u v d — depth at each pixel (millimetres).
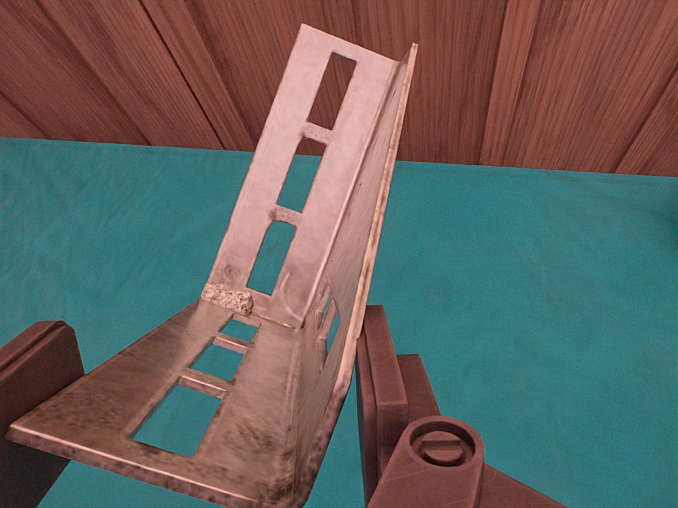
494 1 616
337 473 390
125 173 597
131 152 615
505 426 389
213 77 806
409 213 505
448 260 471
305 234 232
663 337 405
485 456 380
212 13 698
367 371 83
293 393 144
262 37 724
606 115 761
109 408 100
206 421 427
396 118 158
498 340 424
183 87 850
